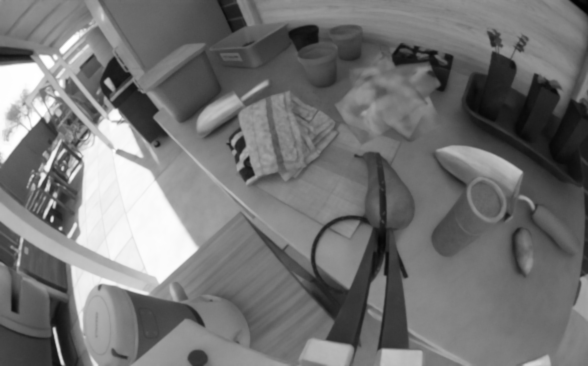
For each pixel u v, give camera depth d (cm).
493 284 16.3
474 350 13.0
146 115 190.6
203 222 141.6
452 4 28.1
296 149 32.0
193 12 75.8
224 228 37.9
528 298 12.6
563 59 12.4
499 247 18.3
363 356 73.5
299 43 52.7
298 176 33.3
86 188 247.3
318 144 34.8
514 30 20.2
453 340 15.0
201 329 5.6
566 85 15.0
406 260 22.4
